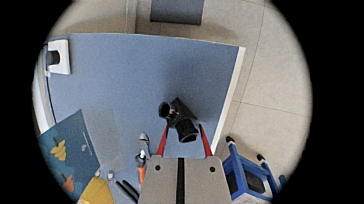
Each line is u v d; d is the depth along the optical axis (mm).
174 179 117
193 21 687
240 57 203
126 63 249
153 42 223
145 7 732
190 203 96
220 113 240
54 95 339
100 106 305
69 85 308
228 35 686
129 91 270
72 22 386
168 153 305
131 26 744
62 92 325
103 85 281
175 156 303
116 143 332
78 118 311
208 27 697
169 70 234
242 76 744
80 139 313
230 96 229
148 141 297
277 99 735
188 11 673
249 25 640
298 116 730
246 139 876
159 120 278
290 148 815
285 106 735
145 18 756
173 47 219
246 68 723
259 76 719
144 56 236
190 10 669
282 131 792
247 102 789
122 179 394
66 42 247
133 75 255
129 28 730
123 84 268
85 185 307
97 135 346
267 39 640
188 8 668
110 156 364
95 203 361
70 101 328
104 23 543
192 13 673
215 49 204
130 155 340
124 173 378
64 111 350
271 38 632
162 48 224
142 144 299
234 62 204
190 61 220
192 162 134
